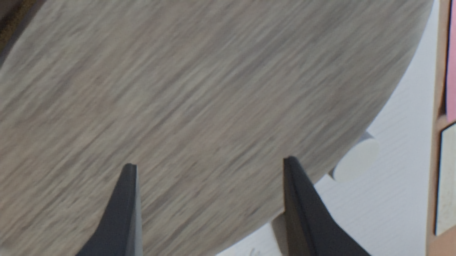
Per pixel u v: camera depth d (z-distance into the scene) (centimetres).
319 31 27.9
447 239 73.5
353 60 29.5
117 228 20.9
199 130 28.2
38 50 23.3
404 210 65.7
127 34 24.4
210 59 26.4
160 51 25.3
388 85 31.3
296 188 21.4
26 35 22.8
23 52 23.1
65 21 23.1
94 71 24.6
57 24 23.1
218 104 27.8
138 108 26.3
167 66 25.8
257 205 32.2
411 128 59.2
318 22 27.6
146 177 28.4
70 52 23.8
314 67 28.8
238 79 27.5
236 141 29.4
